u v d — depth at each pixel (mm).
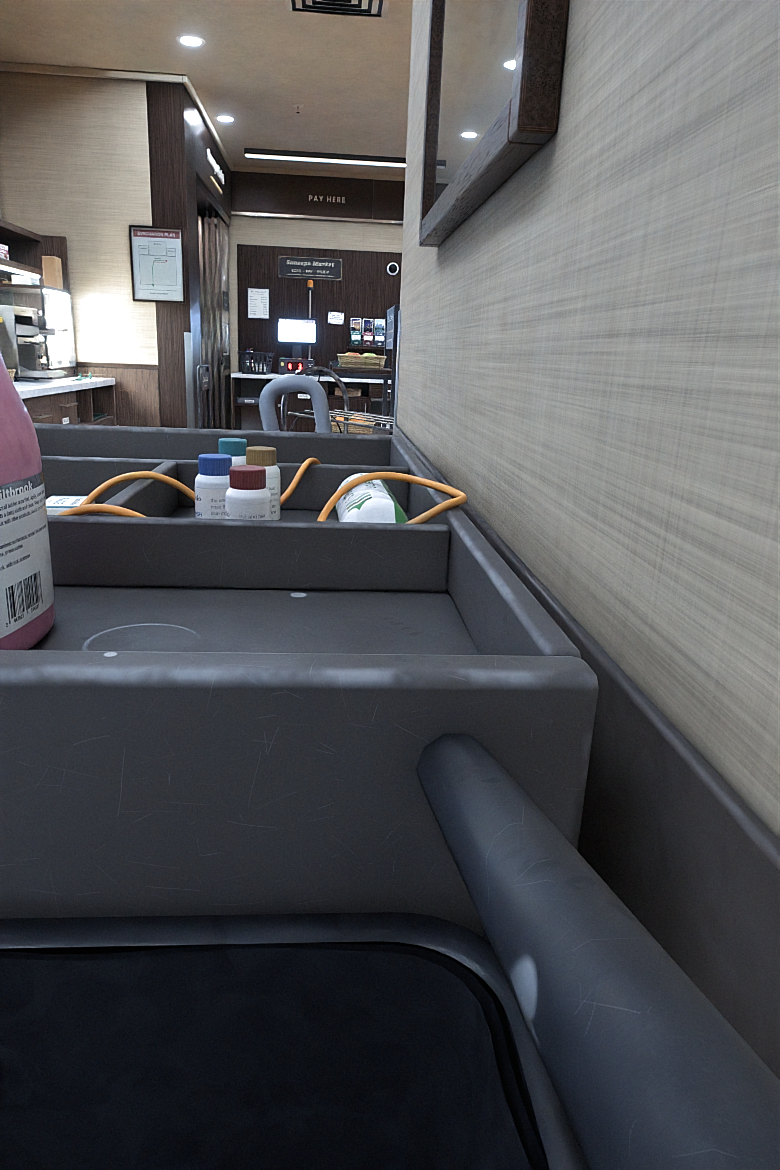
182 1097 275
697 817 271
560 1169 193
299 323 7431
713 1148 76
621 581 365
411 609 477
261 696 254
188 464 736
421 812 271
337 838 272
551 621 312
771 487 244
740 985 242
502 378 622
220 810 265
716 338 280
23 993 258
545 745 267
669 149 322
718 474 277
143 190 4983
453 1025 259
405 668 260
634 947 116
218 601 477
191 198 5189
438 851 276
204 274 7097
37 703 249
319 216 7311
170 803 263
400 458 853
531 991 121
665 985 106
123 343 5244
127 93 4820
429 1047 269
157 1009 263
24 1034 263
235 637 419
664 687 318
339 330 7637
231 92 5095
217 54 4442
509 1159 209
